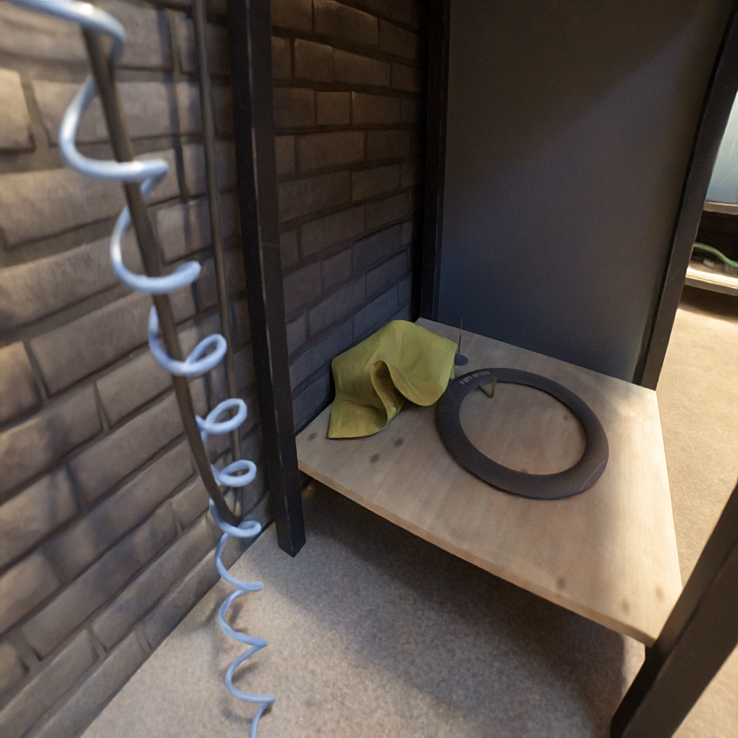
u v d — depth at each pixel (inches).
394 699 19.94
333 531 29.43
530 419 28.98
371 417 28.41
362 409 29.02
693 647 13.06
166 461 20.11
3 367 12.39
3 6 10.79
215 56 17.62
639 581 17.75
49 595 15.14
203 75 14.97
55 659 15.82
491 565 19.56
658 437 26.72
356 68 27.73
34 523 14.13
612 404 30.29
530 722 18.54
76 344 14.71
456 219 39.29
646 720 15.26
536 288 36.95
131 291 16.75
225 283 18.48
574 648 21.50
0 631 13.66
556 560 19.26
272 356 21.70
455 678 20.75
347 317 33.94
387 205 35.92
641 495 22.35
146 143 15.79
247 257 20.06
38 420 13.76
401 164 36.93
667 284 28.79
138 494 18.72
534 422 28.68
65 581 15.75
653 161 27.87
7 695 14.41
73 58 12.49
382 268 37.37
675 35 24.66
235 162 18.46
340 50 25.83
